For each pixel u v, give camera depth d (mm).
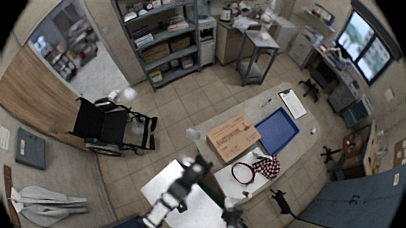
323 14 1161
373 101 1014
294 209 1397
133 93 2201
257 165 919
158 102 2102
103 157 1772
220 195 1570
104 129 1440
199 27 1518
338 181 1184
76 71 2756
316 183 1500
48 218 357
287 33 1932
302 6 1605
